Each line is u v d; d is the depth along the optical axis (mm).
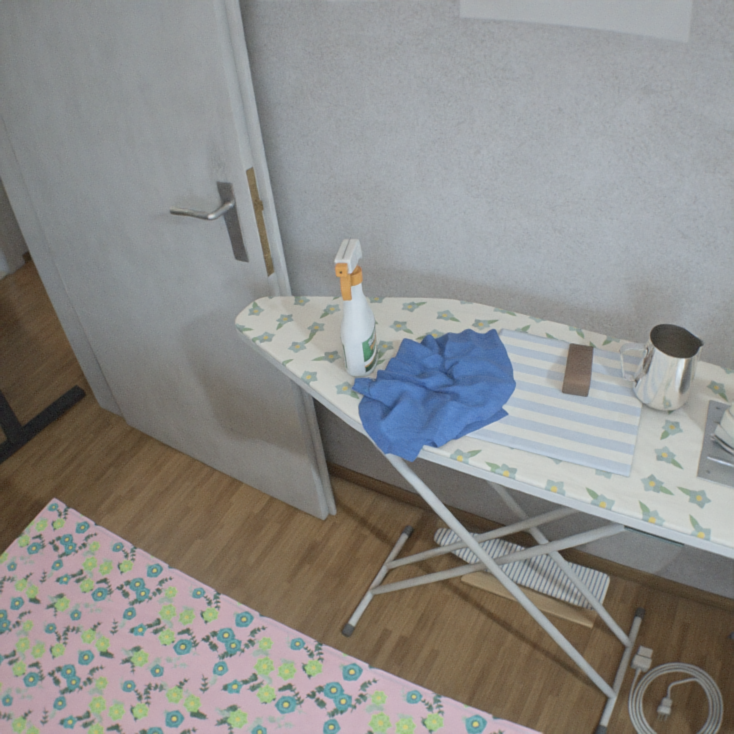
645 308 1086
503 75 944
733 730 1229
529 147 1006
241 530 1851
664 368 849
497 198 1101
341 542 1792
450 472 1685
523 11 855
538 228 1098
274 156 1288
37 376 2515
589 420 904
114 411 2278
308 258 1435
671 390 866
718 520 747
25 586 882
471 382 944
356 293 945
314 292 1499
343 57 1059
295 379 1064
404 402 943
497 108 988
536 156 1010
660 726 1277
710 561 1400
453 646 1518
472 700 1403
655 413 902
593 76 871
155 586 878
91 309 1811
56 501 1013
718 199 889
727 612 1470
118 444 2167
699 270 983
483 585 1628
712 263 962
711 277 979
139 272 1530
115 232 1477
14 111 1390
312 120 1183
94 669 775
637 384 911
